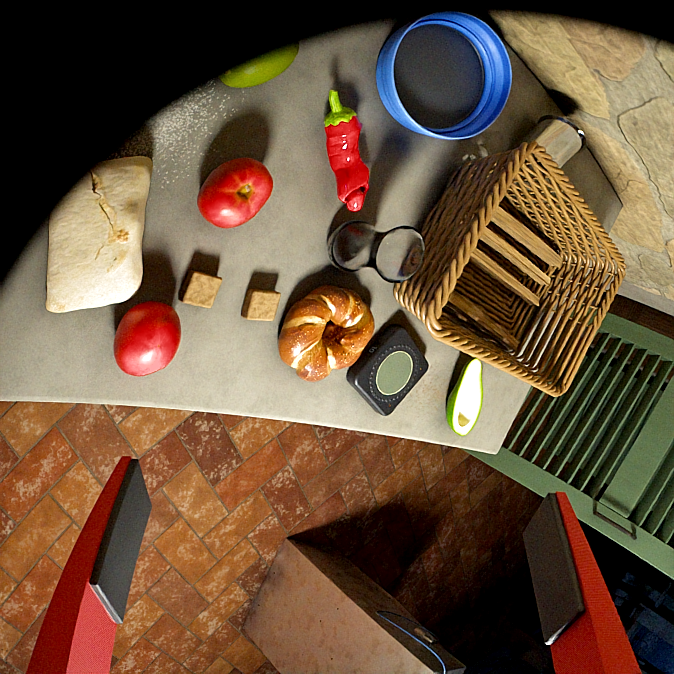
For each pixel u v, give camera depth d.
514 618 4.819
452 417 0.700
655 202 0.670
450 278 0.430
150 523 1.300
